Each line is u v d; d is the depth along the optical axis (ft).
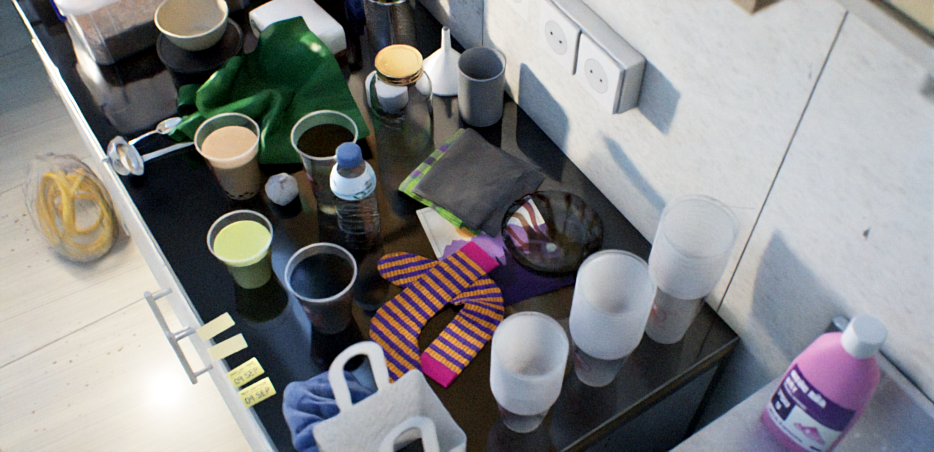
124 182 4.833
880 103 2.975
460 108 5.066
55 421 6.675
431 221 4.704
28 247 7.556
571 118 4.754
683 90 3.834
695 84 3.746
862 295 3.480
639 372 4.234
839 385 3.179
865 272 3.406
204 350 5.234
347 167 4.094
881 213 3.198
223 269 4.527
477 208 4.689
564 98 4.719
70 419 6.685
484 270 4.512
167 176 4.861
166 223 4.683
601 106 4.447
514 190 4.786
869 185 3.184
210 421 6.694
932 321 3.231
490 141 5.038
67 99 5.333
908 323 3.338
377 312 4.381
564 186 4.863
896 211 3.134
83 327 7.136
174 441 6.600
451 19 5.428
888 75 2.895
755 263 3.970
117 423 6.673
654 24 3.793
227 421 6.696
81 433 6.624
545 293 4.475
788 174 3.518
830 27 3.004
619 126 4.393
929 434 3.431
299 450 3.961
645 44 3.910
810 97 3.240
